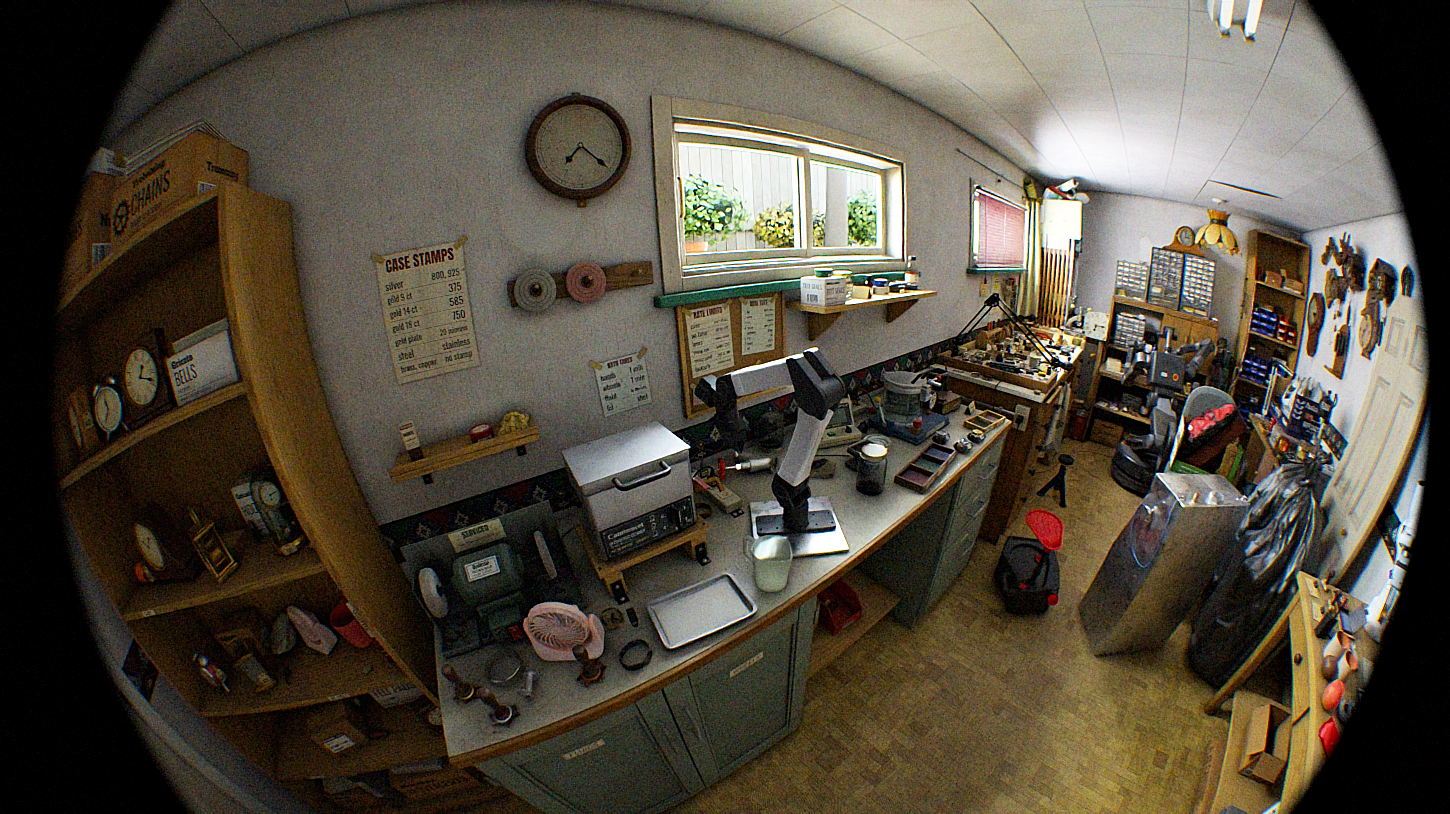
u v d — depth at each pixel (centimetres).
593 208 87.1
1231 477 106.5
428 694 58.5
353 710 57.2
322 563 42.9
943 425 141.5
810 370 76.9
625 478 72.3
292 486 38.4
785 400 143.1
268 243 35.8
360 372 63.7
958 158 177.2
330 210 50.2
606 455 77.3
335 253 53.8
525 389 89.4
